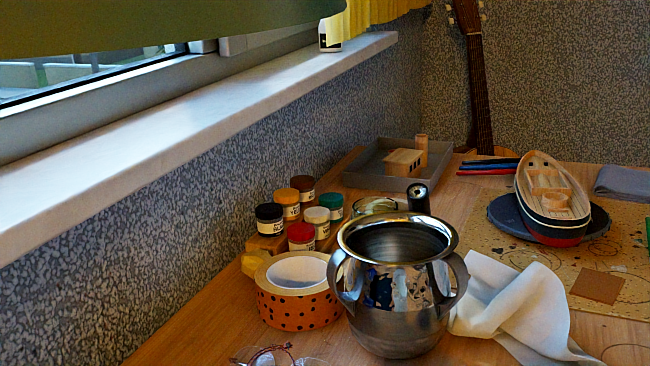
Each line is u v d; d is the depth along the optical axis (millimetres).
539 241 816
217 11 116
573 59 1800
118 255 664
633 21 1704
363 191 1092
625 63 1751
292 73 996
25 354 558
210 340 689
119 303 676
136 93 780
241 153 903
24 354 556
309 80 973
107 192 556
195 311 747
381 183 1082
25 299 552
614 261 807
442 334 639
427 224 667
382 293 600
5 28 103
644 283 752
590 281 757
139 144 652
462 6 1676
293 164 1087
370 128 1509
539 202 854
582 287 744
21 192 531
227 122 745
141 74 787
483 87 1709
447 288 626
